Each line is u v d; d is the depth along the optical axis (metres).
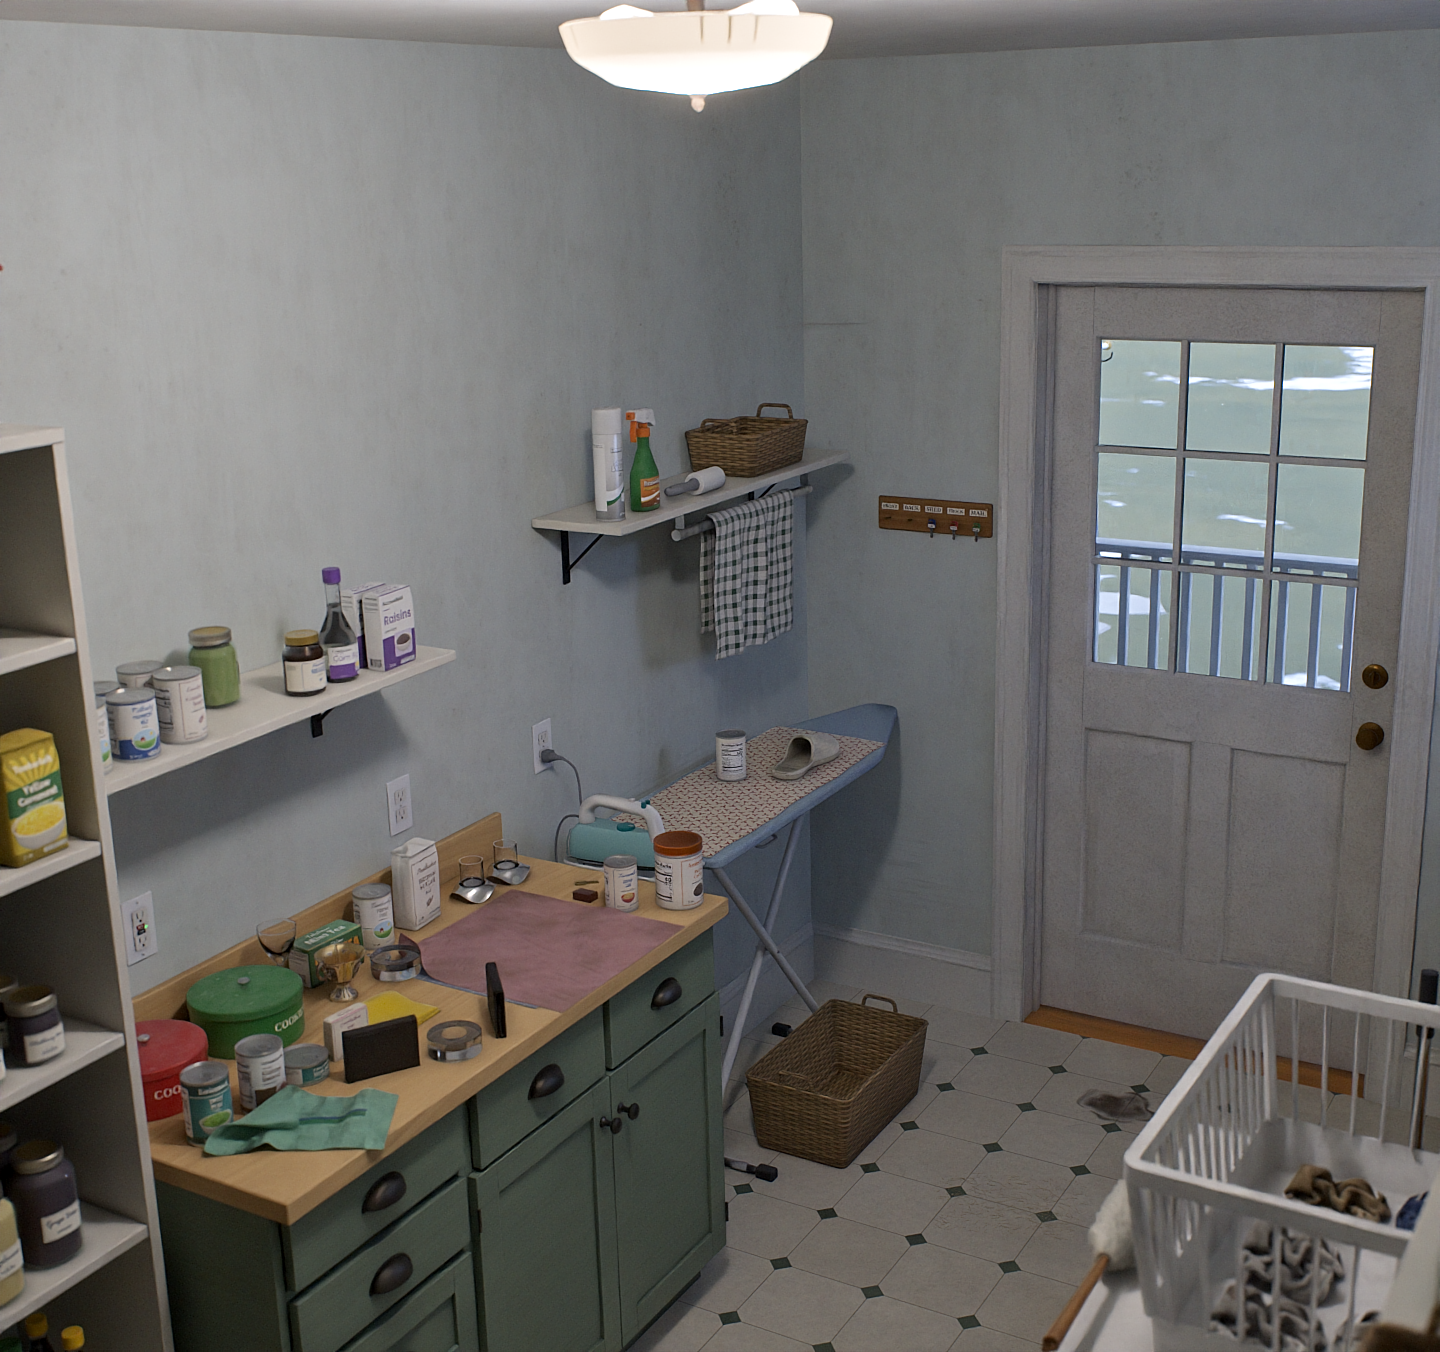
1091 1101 4.830
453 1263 3.192
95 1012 2.780
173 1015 3.304
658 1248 3.814
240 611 3.358
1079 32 3.885
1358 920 4.811
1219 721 4.869
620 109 4.210
